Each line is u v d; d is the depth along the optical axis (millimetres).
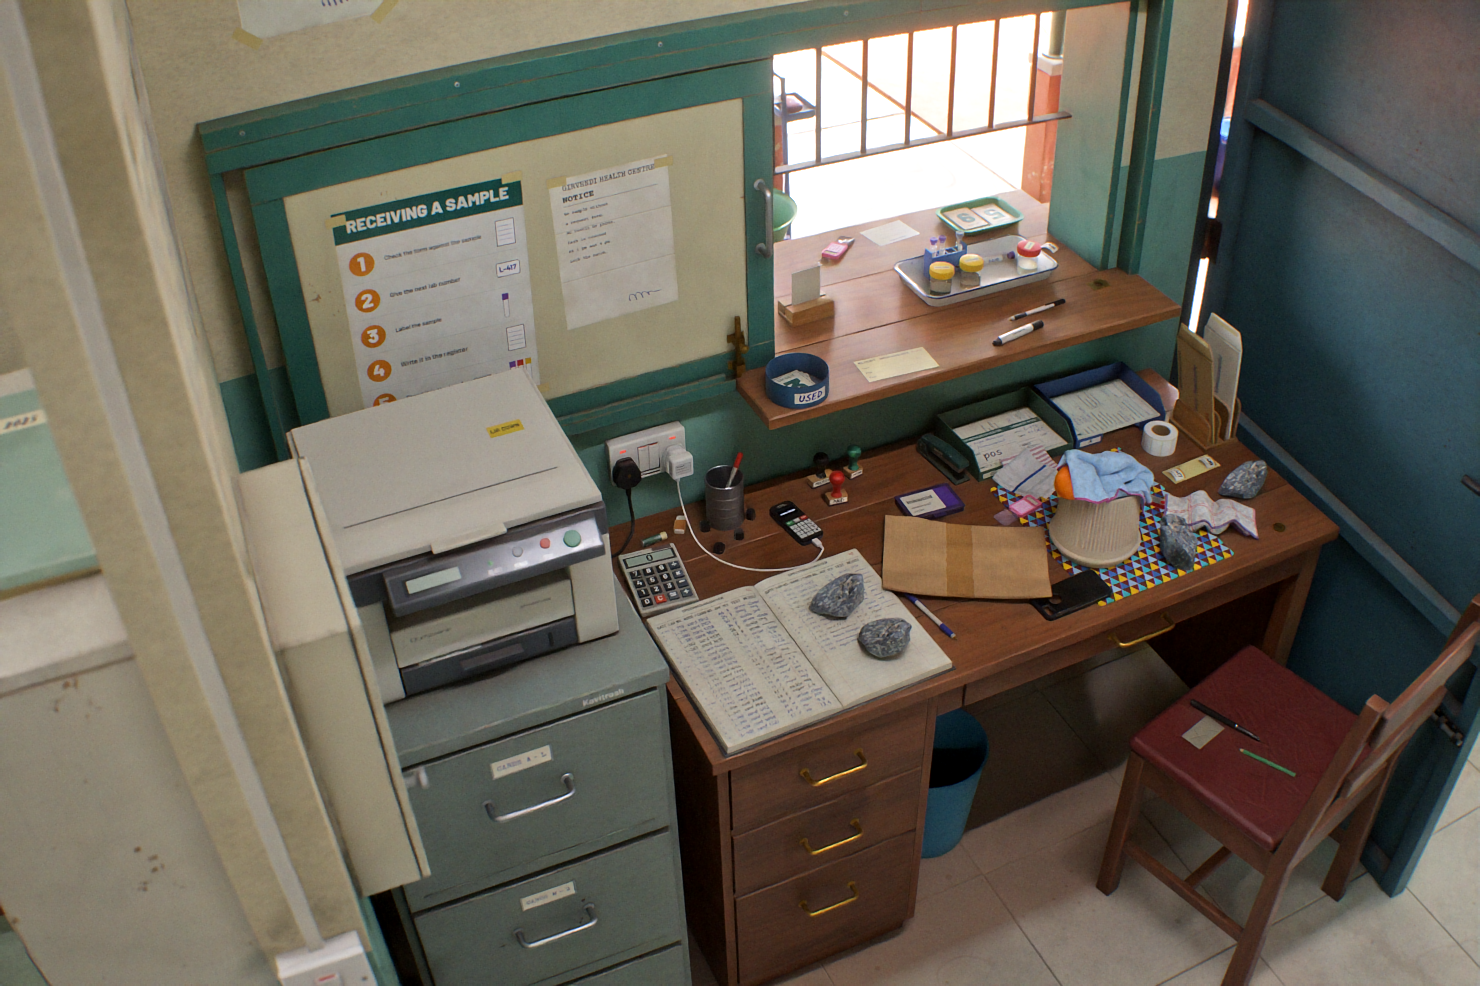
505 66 1997
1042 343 2585
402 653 1861
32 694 1046
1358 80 2363
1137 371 2992
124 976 1264
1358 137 2406
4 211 797
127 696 1087
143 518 947
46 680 1045
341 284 2099
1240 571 2486
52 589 1105
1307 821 2258
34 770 1086
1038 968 2697
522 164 2115
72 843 1146
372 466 1905
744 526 2609
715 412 2593
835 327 2639
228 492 1164
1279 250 2713
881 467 2741
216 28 1825
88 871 1172
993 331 2618
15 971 1905
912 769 2425
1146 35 2497
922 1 2222
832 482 2617
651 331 2392
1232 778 2469
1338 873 2737
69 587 1107
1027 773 3102
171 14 1785
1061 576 2476
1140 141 2613
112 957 1243
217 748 1106
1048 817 3000
